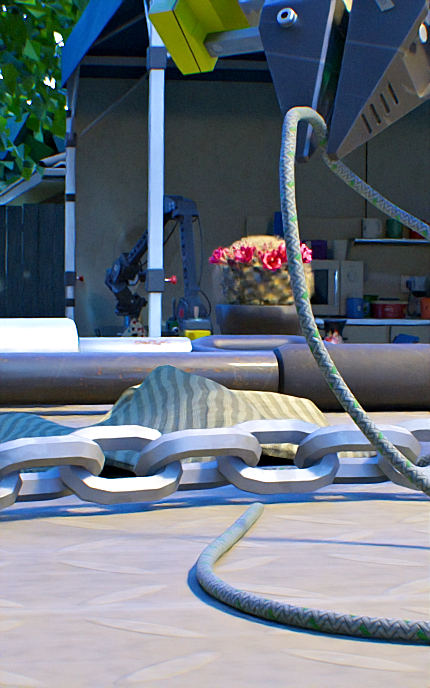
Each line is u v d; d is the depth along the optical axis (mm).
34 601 326
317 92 482
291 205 420
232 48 546
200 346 827
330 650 285
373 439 405
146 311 7742
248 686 259
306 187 7848
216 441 459
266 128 7781
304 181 7842
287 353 781
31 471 507
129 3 6955
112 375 759
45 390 753
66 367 755
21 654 279
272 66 494
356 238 7675
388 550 391
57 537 406
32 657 277
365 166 7902
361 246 7843
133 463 525
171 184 7714
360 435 475
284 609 305
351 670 271
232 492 495
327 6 493
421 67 489
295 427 483
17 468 429
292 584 347
